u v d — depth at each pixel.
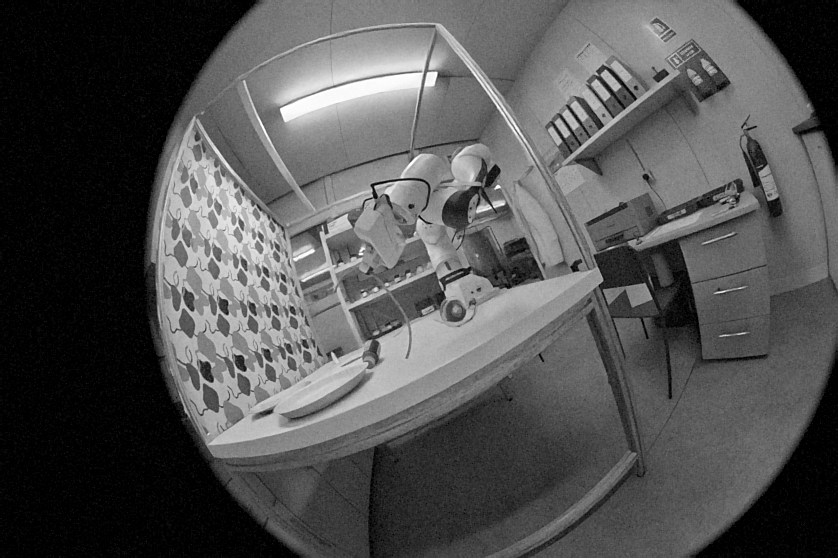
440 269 0.822
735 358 0.541
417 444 1.169
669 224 0.913
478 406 1.490
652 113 0.943
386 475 0.832
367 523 0.332
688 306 1.095
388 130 1.710
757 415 0.205
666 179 1.087
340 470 0.535
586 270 0.437
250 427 0.135
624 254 0.784
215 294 0.275
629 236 1.105
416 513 0.511
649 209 1.120
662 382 0.812
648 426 0.619
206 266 0.240
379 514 0.469
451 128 2.166
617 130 1.092
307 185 1.664
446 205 0.487
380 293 1.495
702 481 0.191
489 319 0.440
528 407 1.240
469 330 0.420
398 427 0.233
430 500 0.610
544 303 0.359
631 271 0.793
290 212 1.543
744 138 0.492
